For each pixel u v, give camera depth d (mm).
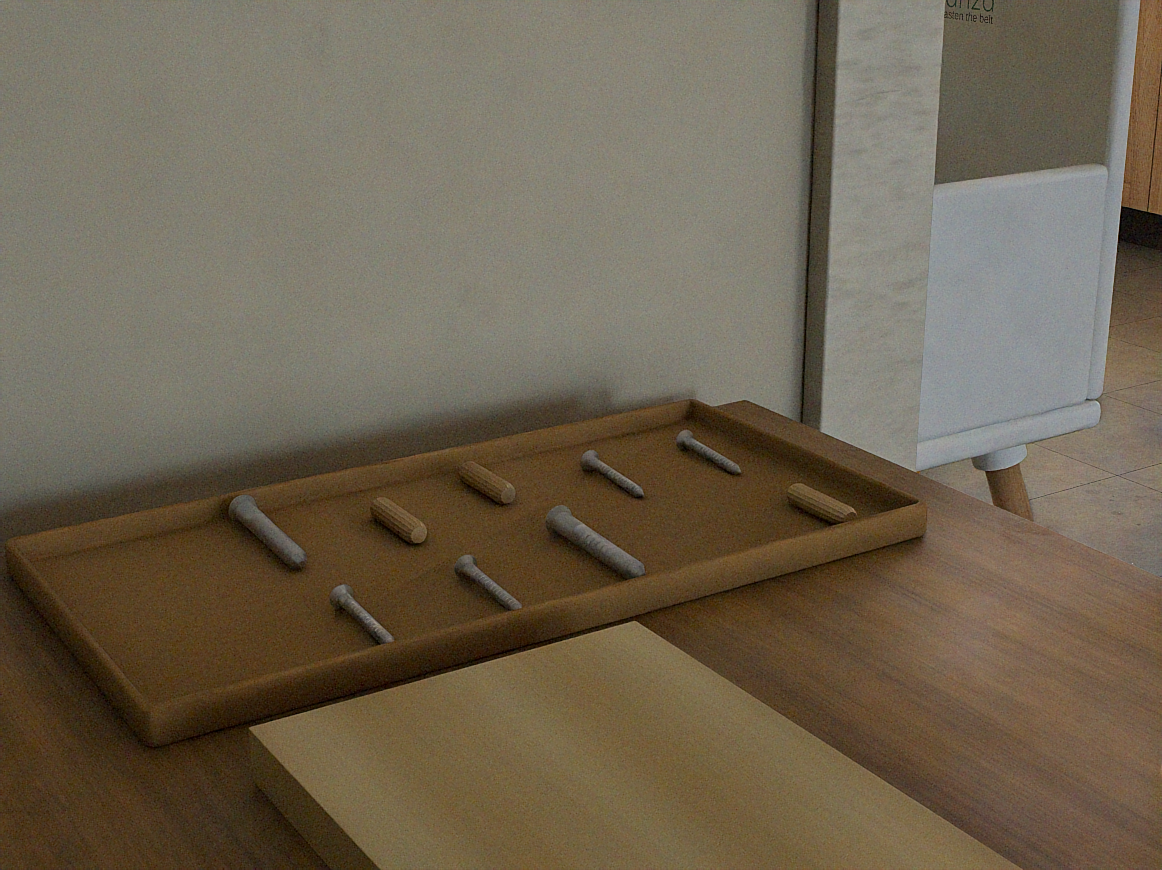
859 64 726
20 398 588
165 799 423
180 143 593
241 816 416
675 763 410
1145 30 4039
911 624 516
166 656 488
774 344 762
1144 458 2817
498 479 599
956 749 445
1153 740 449
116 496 617
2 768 437
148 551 559
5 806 419
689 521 583
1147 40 4040
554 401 708
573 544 564
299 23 604
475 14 640
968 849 374
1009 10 1288
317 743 419
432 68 636
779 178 738
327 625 507
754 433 649
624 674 453
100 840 405
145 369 609
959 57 1341
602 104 680
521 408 700
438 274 662
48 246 579
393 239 648
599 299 705
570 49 665
